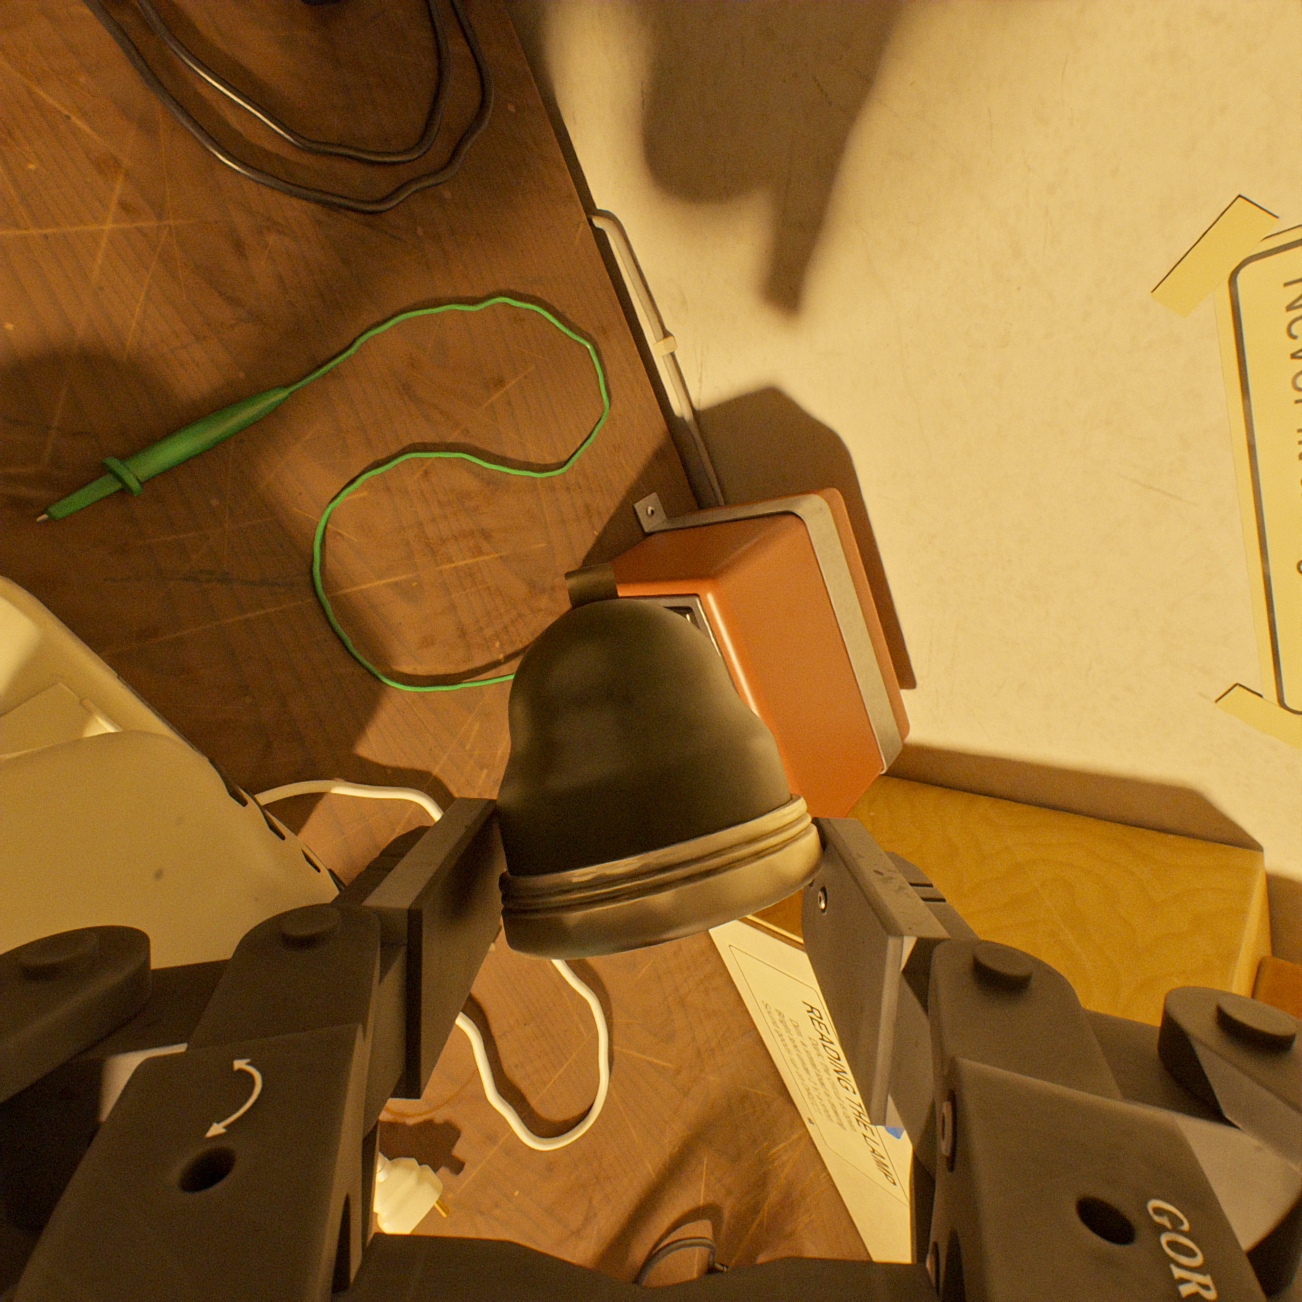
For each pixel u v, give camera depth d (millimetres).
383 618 381
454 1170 417
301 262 348
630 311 509
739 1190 595
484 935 96
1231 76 248
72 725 256
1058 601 399
